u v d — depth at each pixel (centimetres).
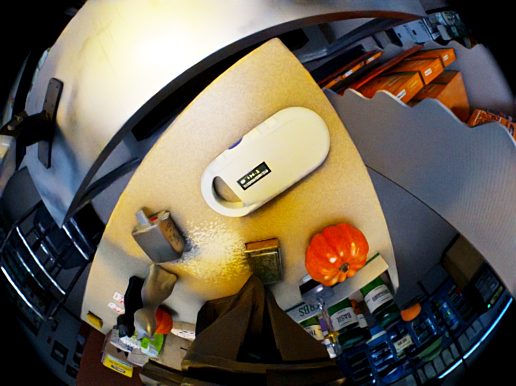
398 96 24.3
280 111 13.7
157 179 16.5
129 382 45.0
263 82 13.3
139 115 21.4
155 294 18.6
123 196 16.9
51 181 19.9
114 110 17.8
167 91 20.7
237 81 13.1
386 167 41.9
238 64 12.3
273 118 13.7
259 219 19.8
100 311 33.5
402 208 120.4
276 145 14.5
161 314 25.4
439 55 17.0
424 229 140.7
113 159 82.7
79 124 17.0
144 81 16.9
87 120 17.2
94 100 16.0
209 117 14.4
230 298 25.5
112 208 97.8
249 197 16.6
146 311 15.8
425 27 24.6
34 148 14.6
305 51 56.2
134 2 8.8
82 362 28.4
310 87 13.7
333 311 25.3
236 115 14.5
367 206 20.4
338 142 16.4
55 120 14.6
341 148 16.7
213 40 15.7
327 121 15.3
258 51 11.8
